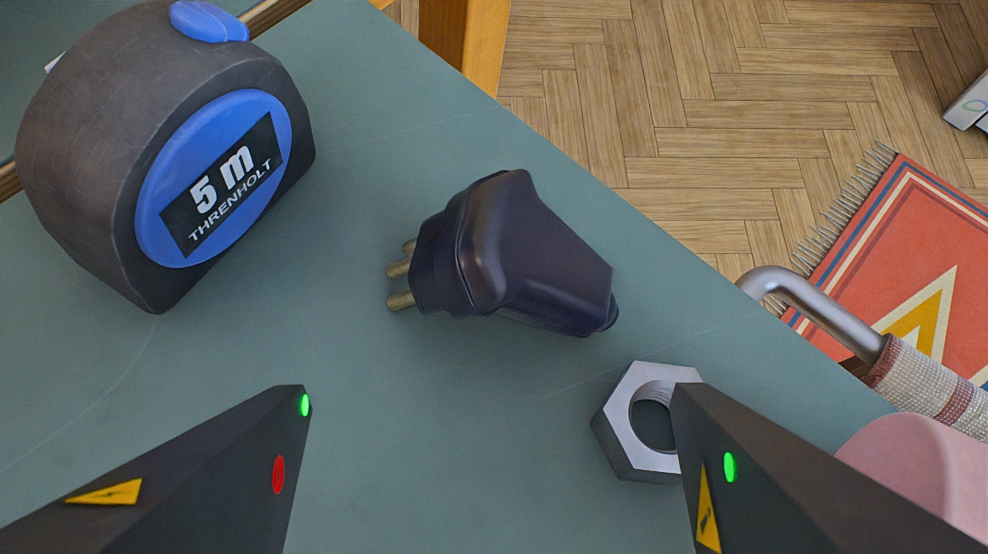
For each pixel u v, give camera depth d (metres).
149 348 0.208
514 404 0.212
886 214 1.196
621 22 1.328
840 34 1.372
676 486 0.207
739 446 0.117
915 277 1.149
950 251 1.177
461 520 0.197
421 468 0.202
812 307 0.284
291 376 0.209
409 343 0.217
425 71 0.262
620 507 0.203
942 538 0.085
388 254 0.229
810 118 1.276
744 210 1.178
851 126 1.277
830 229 1.179
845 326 0.281
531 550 0.195
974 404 0.266
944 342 1.104
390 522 0.195
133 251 0.181
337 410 0.206
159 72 0.168
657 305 0.231
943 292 1.142
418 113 0.254
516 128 0.255
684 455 0.154
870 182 1.225
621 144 1.209
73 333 0.208
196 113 0.171
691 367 0.223
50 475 0.191
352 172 0.240
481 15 0.465
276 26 0.264
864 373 0.314
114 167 0.164
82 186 0.168
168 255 0.189
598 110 1.235
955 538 0.085
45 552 0.083
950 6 1.435
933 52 1.376
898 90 1.325
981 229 1.202
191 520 0.106
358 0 0.273
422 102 0.256
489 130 0.254
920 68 1.355
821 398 0.223
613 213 0.244
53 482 0.191
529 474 0.204
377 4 0.393
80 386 0.202
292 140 0.217
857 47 1.362
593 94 1.249
